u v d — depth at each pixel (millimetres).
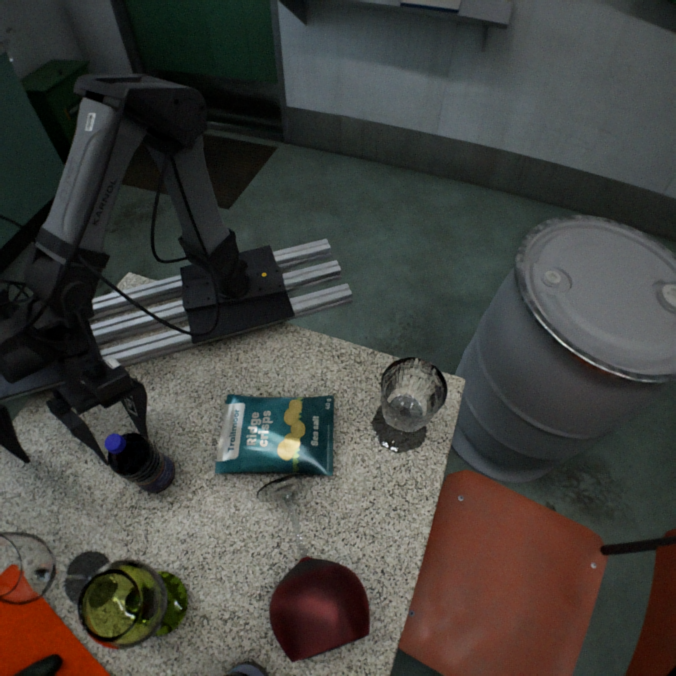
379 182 2220
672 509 1261
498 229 2011
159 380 738
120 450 509
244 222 2052
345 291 810
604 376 763
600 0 1325
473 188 2190
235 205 2126
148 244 1976
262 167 2307
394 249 1938
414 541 588
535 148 1918
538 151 1924
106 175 438
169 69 2351
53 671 462
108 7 2051
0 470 641
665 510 1262
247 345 778
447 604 777
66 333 490
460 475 920
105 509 612
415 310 1738
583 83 1602
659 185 1797
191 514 611
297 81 2092
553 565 809
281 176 2258
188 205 541
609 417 854
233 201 2139
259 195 2168
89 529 595
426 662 715
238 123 2513
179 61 2284
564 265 877
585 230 937
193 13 2014
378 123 2124
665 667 475
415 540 589
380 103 2034
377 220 2051
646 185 1826
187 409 707
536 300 842
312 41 1892
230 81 2288
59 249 430
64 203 428
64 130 2140
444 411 701
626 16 1326
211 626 527
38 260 455
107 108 400
